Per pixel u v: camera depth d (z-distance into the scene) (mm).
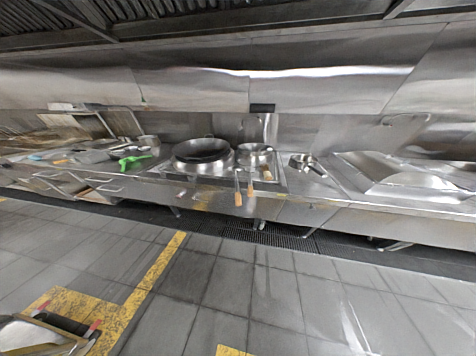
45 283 809
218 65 1018
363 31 776
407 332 645
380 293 781
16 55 1237
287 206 748
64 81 1349
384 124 969
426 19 684
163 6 760
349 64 882
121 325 657
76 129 1320
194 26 829
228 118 1195
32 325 568
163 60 1063
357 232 802
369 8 666
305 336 631
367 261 951
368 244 1065
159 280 829
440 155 1080
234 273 868
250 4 709
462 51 760
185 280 830
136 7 775
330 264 924
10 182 1526
